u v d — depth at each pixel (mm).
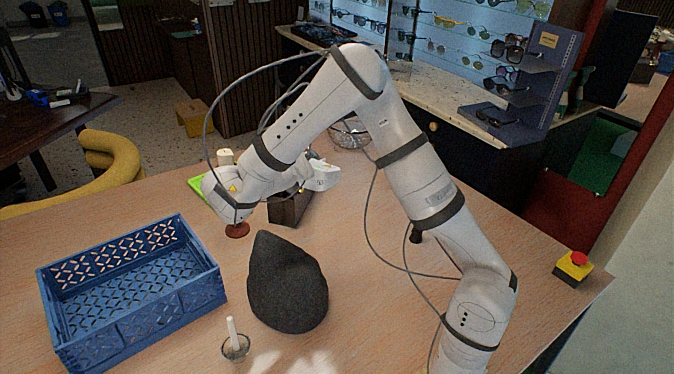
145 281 984
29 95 1905
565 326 929
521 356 861
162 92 3982
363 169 1470
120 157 1556
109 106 2012
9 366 801
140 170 1675
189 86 3754
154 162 2890
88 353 752
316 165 844
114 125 3351
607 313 1277
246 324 902
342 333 892
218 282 909
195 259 1052
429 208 571
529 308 968
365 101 544
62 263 882
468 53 1915
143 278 992
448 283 1025
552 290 1018
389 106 601
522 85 1471
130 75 4080
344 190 1354
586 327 1350
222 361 826
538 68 1284
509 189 1740
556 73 1329
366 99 541
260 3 2842
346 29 2614
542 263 1098
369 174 1443
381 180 1413
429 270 1061
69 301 927
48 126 1757
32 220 1169
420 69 2072
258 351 848
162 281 986
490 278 604
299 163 772
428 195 566
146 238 998
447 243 636
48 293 854
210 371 808
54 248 1078
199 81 3346
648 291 1162
